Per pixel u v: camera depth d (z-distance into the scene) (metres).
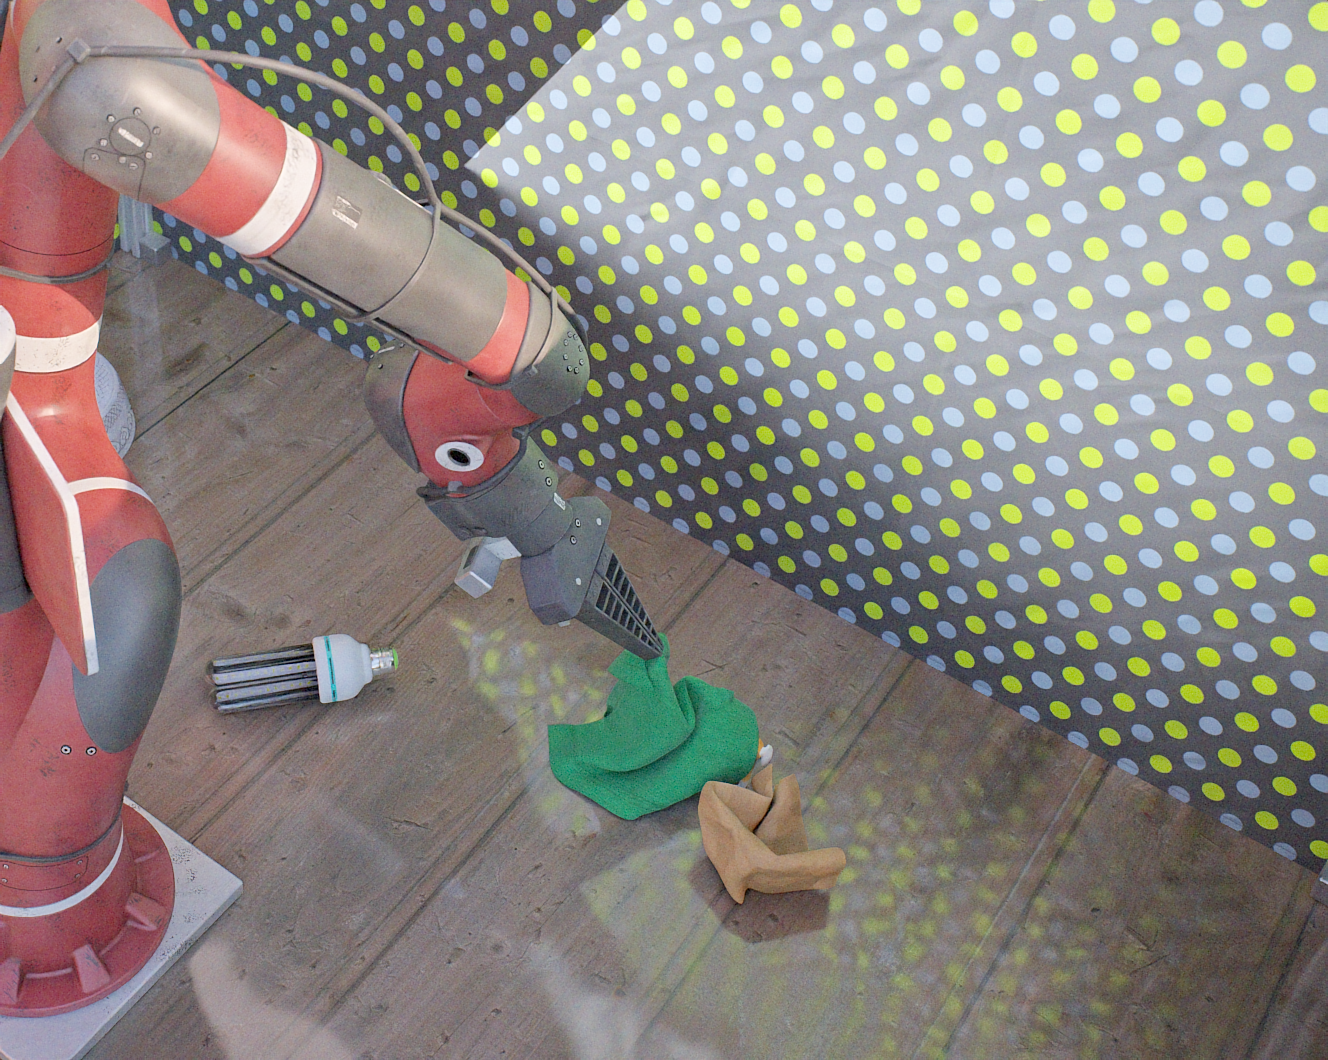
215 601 1.816
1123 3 1.330
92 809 1.370
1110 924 1.573
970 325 1.555
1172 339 1.442
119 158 1.128
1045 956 1.548
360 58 1.855
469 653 1.777
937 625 1.752
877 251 1.576
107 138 1.120
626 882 1.589
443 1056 1.462
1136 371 1.477
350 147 1.932
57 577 1.164
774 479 1.790
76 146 1.128
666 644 1.646
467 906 1.566
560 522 1.519
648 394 1.839
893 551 1.740
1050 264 1.477
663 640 1.646
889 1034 1.489
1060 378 1.525
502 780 1.665
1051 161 1.430
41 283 1.353
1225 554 1.511
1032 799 1.669
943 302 1.560
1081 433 1.540
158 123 1.124
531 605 1.526
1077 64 1.376
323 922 1.549
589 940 1.545
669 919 1.562
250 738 1.691
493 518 1.493
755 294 1.686
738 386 1.757
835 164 1.558
